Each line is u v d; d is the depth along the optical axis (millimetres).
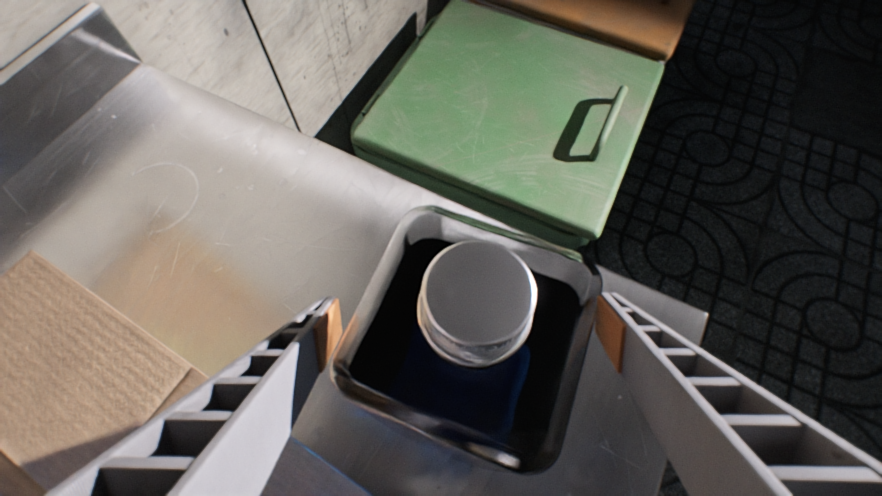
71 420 240
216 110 341
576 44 674
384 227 294
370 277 278
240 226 296
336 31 597
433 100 629
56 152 325
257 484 78
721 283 1122
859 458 59
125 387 247
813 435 65
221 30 435
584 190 559
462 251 103
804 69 1439
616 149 587
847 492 56
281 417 88
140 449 69
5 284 276
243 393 84
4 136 300
